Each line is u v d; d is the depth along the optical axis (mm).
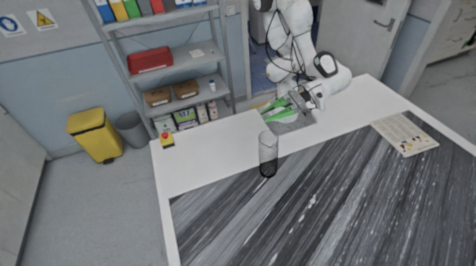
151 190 2185
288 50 1174
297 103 943
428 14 1856
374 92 1560
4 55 1827
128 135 2387
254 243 941
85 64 2075
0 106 2027
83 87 2195
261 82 3295
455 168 1120
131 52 2149
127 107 2489
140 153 2514
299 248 917
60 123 2338
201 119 2508
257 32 3914
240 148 1295
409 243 904
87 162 2473
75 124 2133
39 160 2295
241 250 926
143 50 2176
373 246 905
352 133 1318
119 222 1986
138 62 2081
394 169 1138
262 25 3806
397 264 858
